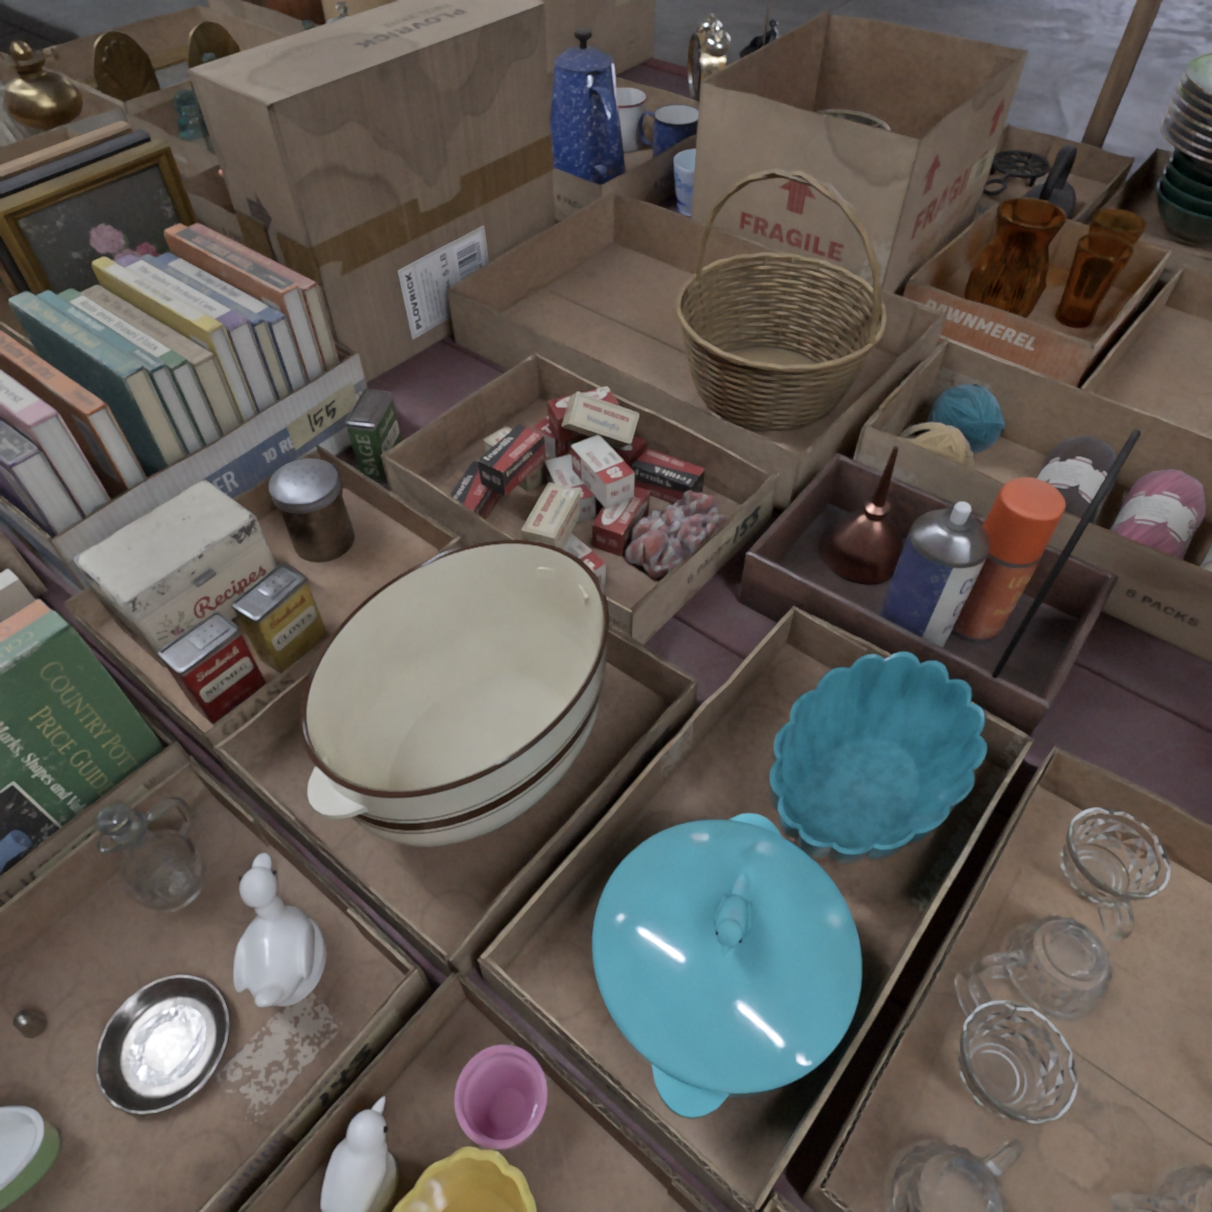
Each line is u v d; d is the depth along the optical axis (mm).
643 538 909
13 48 1416
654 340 1210
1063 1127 601
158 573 803
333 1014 656
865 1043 644
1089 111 3637
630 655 825
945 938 668
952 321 1181
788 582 848
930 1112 608
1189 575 817
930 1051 633
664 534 901
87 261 1013
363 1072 582
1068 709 829
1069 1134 599
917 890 713
